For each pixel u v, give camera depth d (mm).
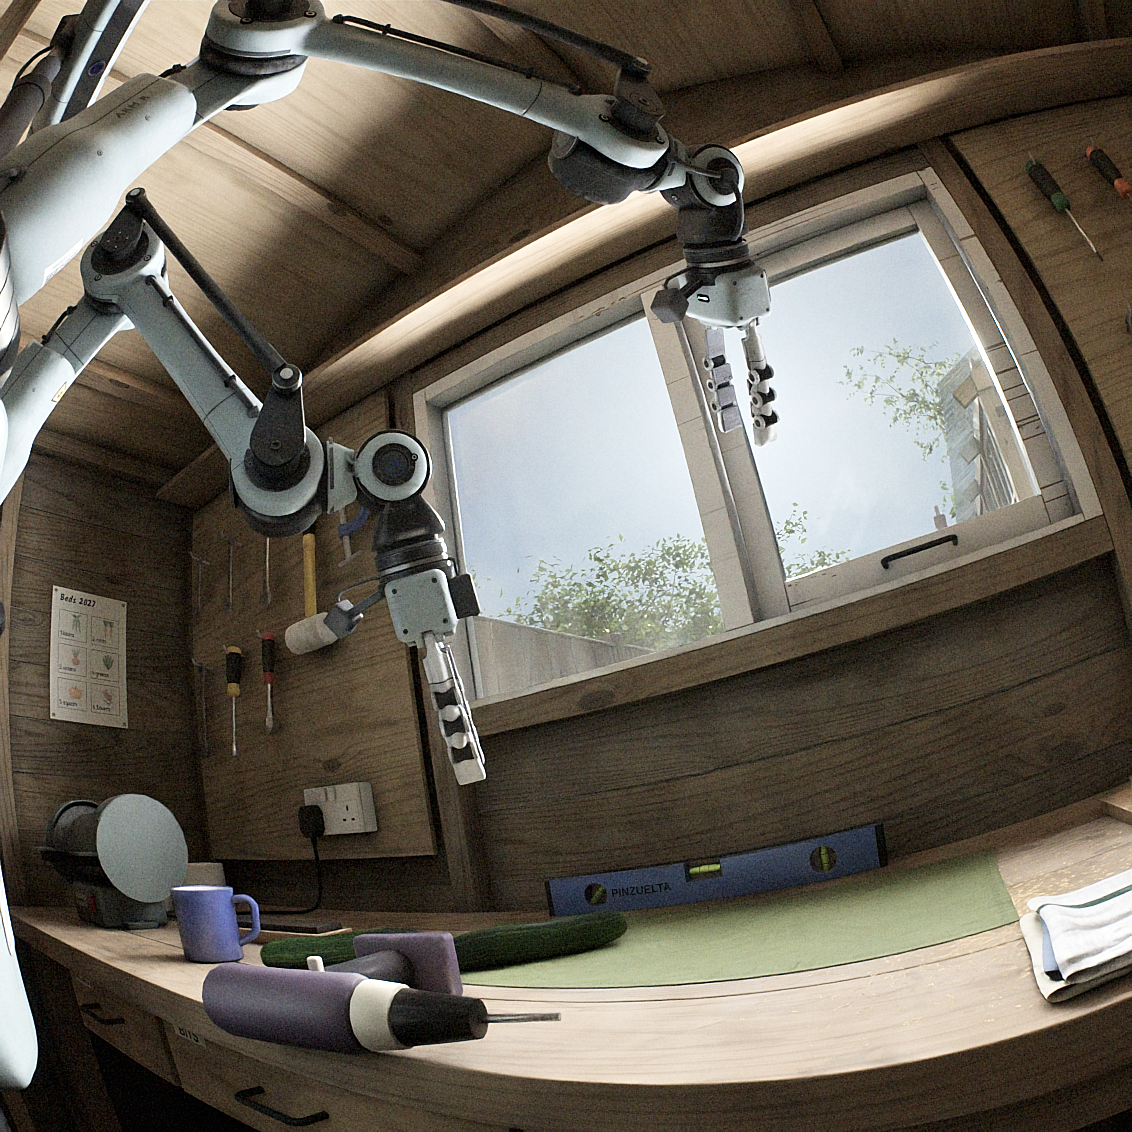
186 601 1650
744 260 627
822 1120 236
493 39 1061
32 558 1288
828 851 842
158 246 608
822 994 361
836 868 745
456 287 1137
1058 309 729
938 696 807
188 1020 494
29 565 1274
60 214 286
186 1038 574
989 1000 253
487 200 1400
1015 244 813
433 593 604
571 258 1113
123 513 1546
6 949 253
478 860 1094
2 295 263
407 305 1458
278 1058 423
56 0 577
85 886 898
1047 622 741
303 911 1148
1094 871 369
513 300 1197
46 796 1155
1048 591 746
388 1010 363
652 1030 372
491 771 1137
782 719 914
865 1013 305
